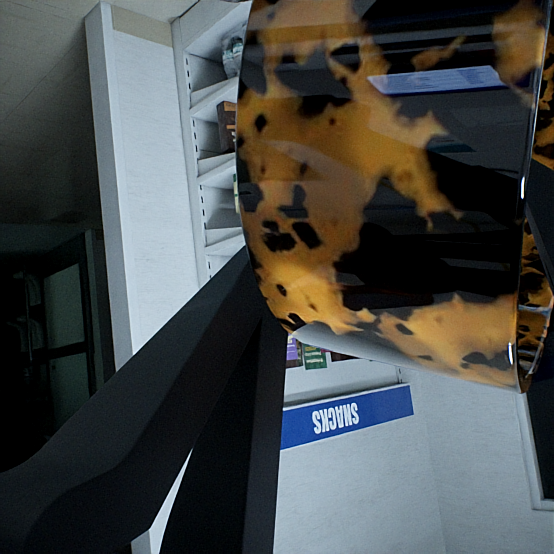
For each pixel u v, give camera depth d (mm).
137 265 2106
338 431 2487
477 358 89
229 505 100
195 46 2319
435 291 82
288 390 2408
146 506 80
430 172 75
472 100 71
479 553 2869
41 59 2537
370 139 78
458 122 72
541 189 85
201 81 2385
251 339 110
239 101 87
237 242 2095
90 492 72
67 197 4440
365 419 2613
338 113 79
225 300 101
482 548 2858
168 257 2199
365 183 80
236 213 2387
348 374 2666
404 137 75
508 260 74
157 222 2193
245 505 98
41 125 3173
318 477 2510
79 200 4549
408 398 2845
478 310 81
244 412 105
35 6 2181
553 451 2670
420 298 84
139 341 2054
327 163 82
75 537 70
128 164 2154
